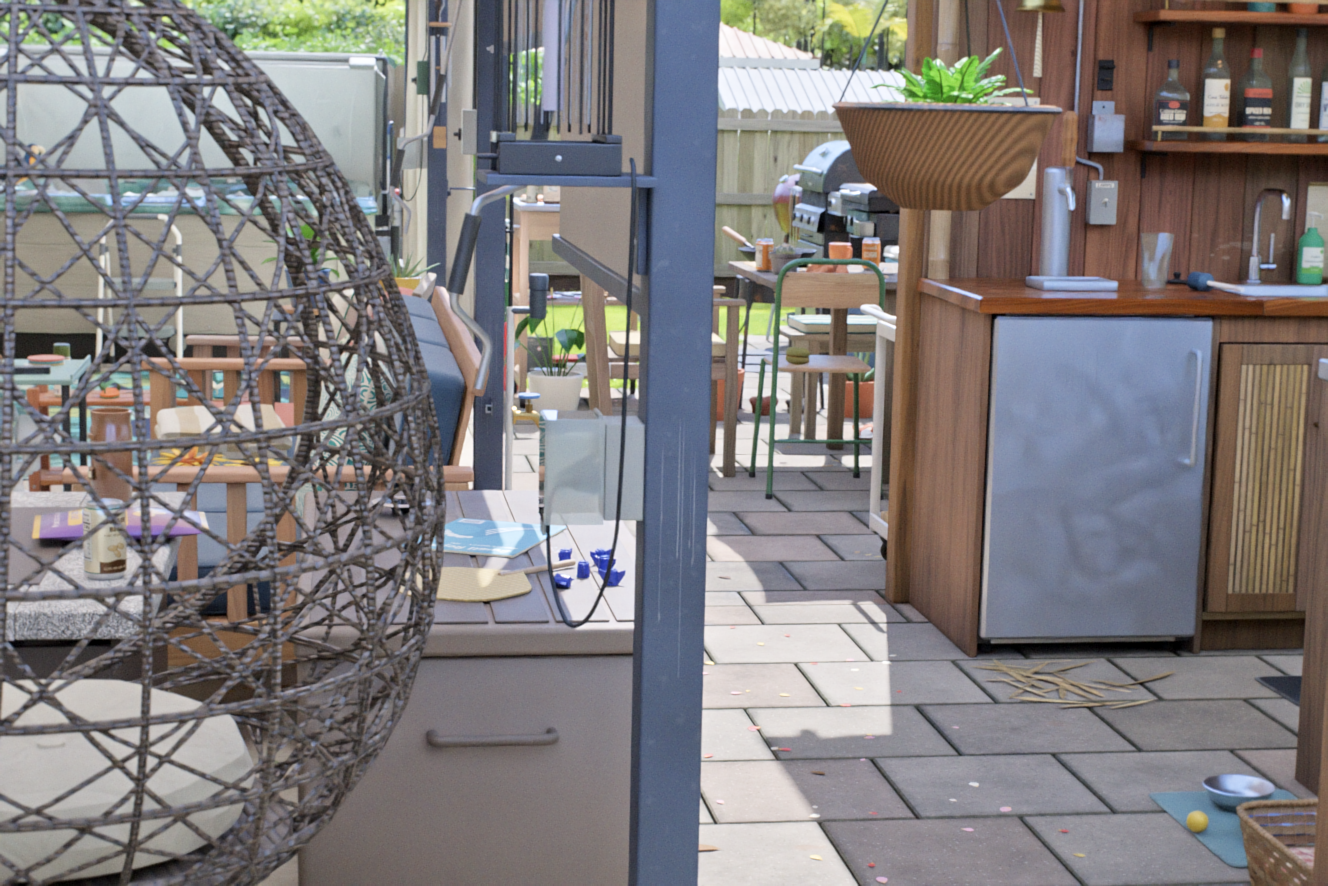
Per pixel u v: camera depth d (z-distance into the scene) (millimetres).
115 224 2330
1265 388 5558
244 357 2377
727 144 15223
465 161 9249
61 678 3087
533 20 4856
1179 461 5550
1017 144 2643
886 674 5392
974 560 5537
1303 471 5609
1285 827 4024
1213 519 5590
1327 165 6119
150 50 2455
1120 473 5532
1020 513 5510
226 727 2818
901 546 6137
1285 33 6043
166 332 10632
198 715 2375
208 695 5067
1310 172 6115
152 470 4512
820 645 5668
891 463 6169
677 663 2749
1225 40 6021
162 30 2494
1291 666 5561
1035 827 4277
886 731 4905
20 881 2566
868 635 5786
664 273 2670
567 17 2763
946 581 5779
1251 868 3945
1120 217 6056
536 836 3378
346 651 3014
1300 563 5643
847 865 4058
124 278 2315
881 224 10617
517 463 8351
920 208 2707
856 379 8108
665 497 2714
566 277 15222
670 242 2665
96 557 3486
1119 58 5986
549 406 9356
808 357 7805
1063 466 5507
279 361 6364
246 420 5990
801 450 8813
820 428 9425
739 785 4497
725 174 15253
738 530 7150
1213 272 6119
